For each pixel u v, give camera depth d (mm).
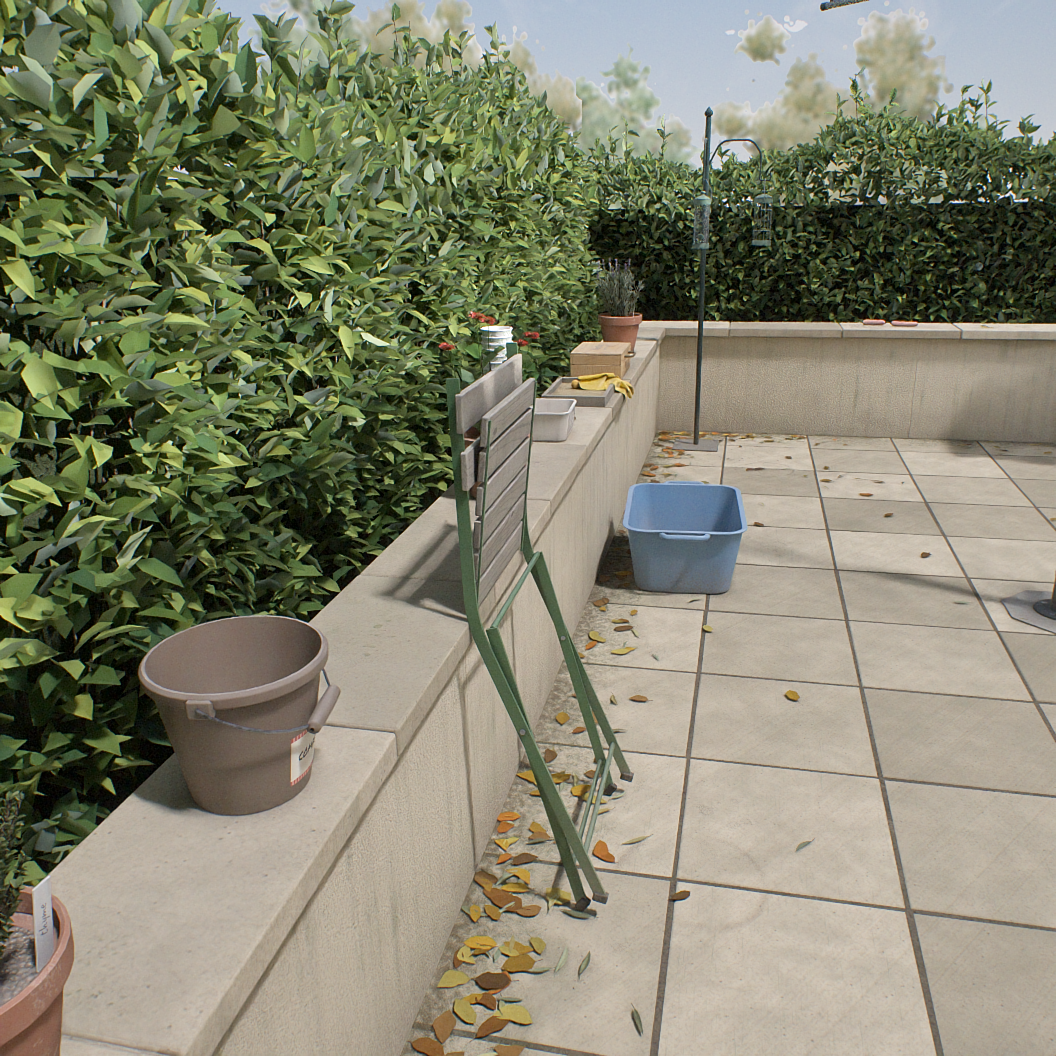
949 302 4929
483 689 1761
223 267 1535
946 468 4290
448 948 1598
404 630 1504
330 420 1885
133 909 921
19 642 1172
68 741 1208
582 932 1632
